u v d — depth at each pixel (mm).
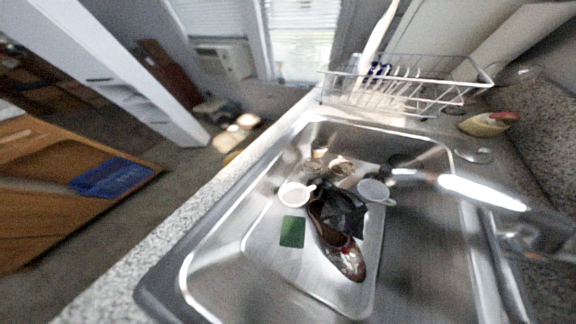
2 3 533
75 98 2261
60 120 2165
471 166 271
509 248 169
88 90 2238
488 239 188
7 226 703
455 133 340
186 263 188
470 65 416
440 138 327
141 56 1442
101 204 984
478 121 314
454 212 224
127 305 164
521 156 283
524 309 140
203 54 1299
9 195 665
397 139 364
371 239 338
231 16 997
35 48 669
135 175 1120
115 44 795
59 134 702
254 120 1843
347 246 287
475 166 270
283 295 242
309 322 204
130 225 1034
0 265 742
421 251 237
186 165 1413
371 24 752
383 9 691
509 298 148
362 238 333
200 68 1540
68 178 986
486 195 111
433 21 423
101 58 730
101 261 889
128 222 1050
